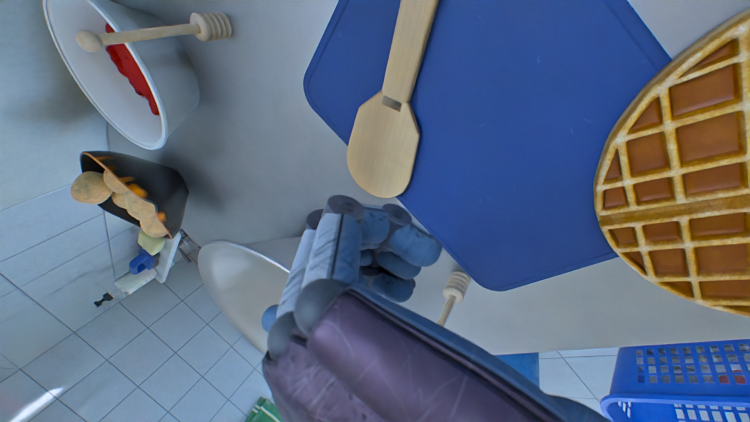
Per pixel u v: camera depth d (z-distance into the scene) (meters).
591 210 0.201
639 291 0.218
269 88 0.278
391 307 0.058
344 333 0.053
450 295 0.278
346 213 0.081
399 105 0.214
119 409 1.428
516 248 0.246
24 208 0.520
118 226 0.838
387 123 0.227
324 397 0.057
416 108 0.219
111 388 1.438
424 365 0.050
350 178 0.293
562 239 0.222
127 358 1.510
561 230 0.219
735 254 0.166
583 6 0.148
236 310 0.435
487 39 0.175
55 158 0.478
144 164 0.405
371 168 0.259
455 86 0.198
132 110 0.348
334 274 0.063
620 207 0.177
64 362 1.379
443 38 0.185
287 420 0.077
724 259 0.170
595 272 0.226
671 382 0.966
